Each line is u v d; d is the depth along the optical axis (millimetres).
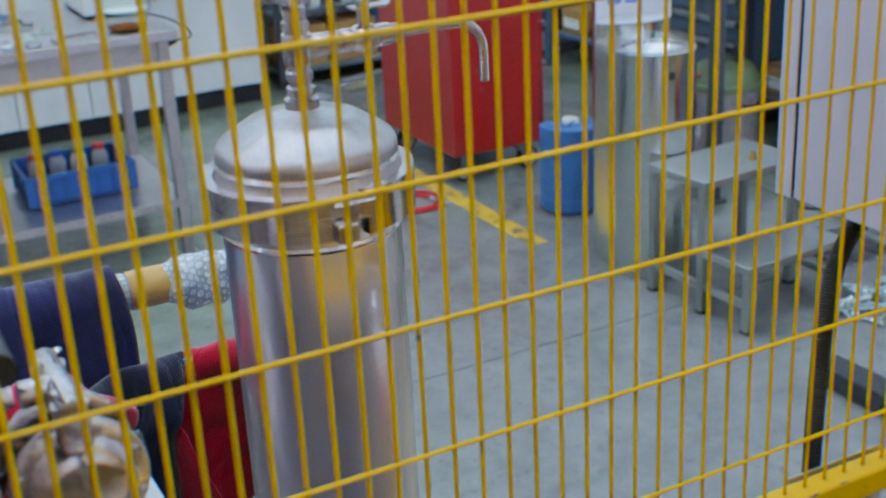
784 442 3281
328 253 1113
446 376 3717
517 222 4874
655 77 4029
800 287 4180
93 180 4653
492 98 5245
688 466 3197
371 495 873
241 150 1108
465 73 806
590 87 6694
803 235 4015
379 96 6738
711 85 4804
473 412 3509
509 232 4778
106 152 4842
